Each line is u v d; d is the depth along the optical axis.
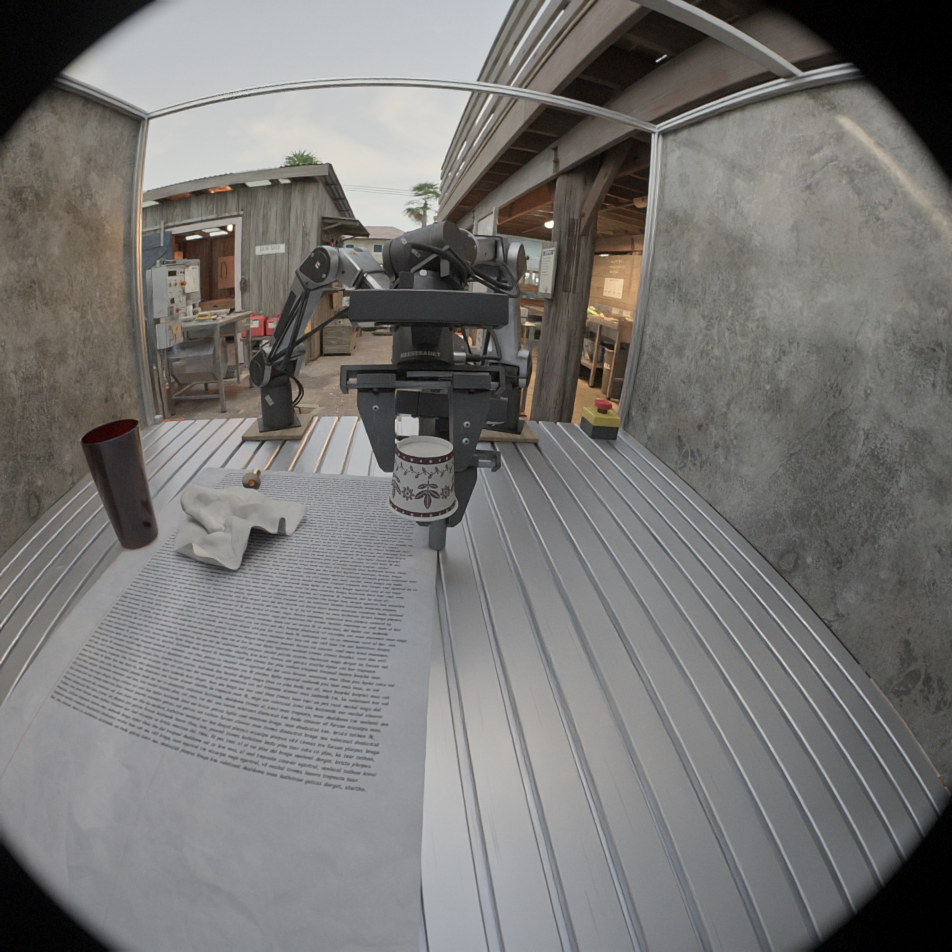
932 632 0.239
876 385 0.332
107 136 0.417
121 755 0.220
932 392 0.250
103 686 0.270
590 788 0.267
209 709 0.286
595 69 1.074
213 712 0.284
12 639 0.269
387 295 0.299
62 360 0.504
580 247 2.125
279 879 0.177
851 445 0.381
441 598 0.466
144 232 4.091
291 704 0.309
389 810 0.239
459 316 0.311
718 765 0.264
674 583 0.488
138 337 0.744
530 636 0.407
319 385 4.385
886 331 0.302
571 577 0.493
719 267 0.602
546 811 0.244
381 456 0.363
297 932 0.145
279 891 0.169
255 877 0.173
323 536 0.528
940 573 0.241
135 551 0.447
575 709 0.328
